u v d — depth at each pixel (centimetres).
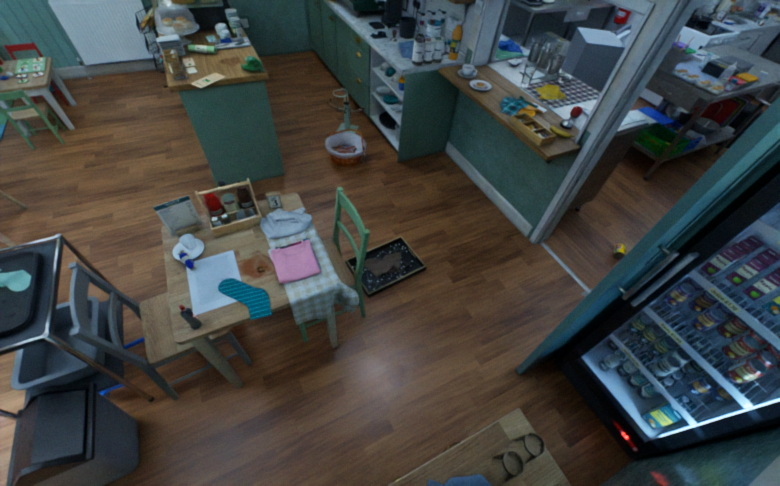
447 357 216.7
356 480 172.2
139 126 348.3
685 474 127.6
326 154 341.7
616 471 183.3
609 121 198.3
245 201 172.5
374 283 246.8
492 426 109.4
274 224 175.5
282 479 170.2
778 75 323.6
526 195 275.8
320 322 225.6
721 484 104.7
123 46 391.3
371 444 182.8
